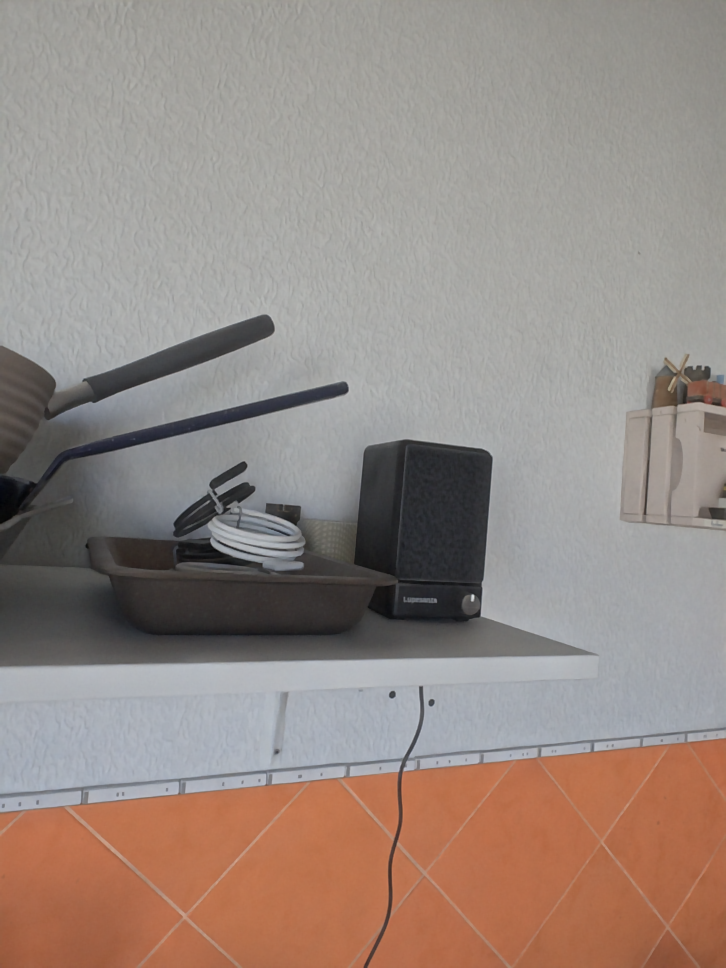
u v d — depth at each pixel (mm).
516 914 889
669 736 1015
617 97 997
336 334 797
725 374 1093
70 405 499
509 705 899
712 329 1081
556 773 920
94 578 599
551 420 936
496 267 898
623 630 990
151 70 708
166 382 712
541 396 929
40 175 662
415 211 845
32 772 653
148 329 704
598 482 972
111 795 675
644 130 1020
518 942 889
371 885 798
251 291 753
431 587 512
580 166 964
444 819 842
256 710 750
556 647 458
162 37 714
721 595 1083
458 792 852
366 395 813
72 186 674
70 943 657
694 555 1057
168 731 708
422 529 509
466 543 523
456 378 869
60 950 653
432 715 848
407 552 504
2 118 648
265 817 743
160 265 710
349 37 808
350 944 785
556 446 939
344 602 421
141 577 355
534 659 421
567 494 947
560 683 938
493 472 892
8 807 635
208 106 734
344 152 804
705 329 1074
